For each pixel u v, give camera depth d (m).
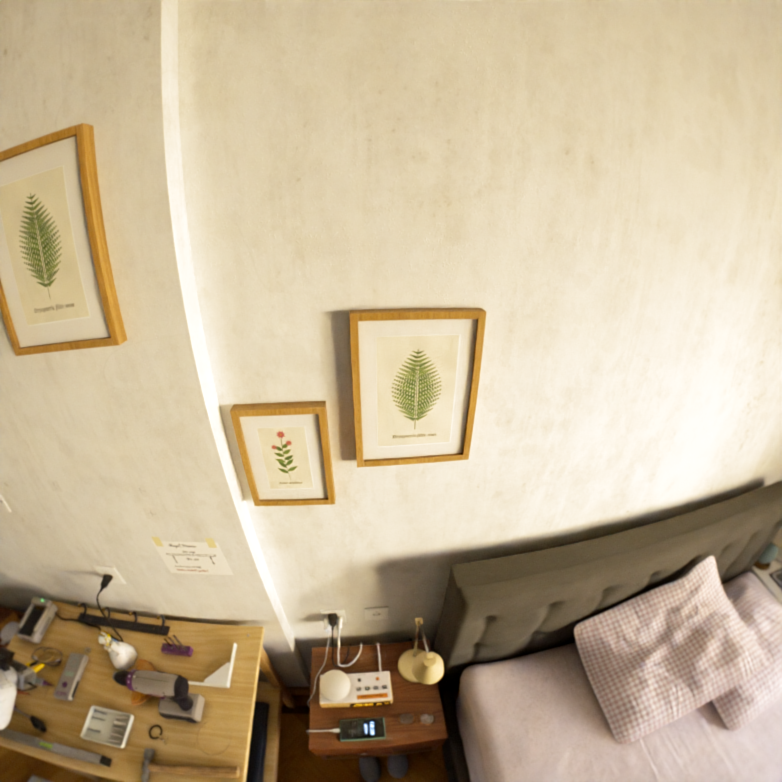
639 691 0.788
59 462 0.701
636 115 0.541
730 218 0.645
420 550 1.019
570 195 0.616
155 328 0.594
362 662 1.118
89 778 0.819
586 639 0.976
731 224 0.652
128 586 0.931
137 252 0.530
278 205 0.586
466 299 0.697
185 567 0.891
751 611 0.889
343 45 0.469
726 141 0.558
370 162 0.568
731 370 0.856
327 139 0.543
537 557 0.958
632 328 0.759
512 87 0.519
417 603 1.160
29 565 0.880
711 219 0.646
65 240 0.480
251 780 0.797
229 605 0.989
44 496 0.745
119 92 0.405
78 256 0.496
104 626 0.908
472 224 0.632
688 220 0.646
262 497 0.846
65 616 0.900
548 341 0.754
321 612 1.127
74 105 0.397
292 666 1.226
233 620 1.034
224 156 0.535
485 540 1.031
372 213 0.609
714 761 0.573
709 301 0.744
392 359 0.717
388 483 0.886
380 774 1.036
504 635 0.990
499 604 0.880
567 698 0.889
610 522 1.085
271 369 0.723
